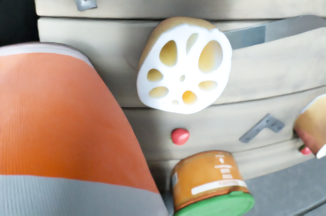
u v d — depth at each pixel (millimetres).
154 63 169
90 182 59
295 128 295
